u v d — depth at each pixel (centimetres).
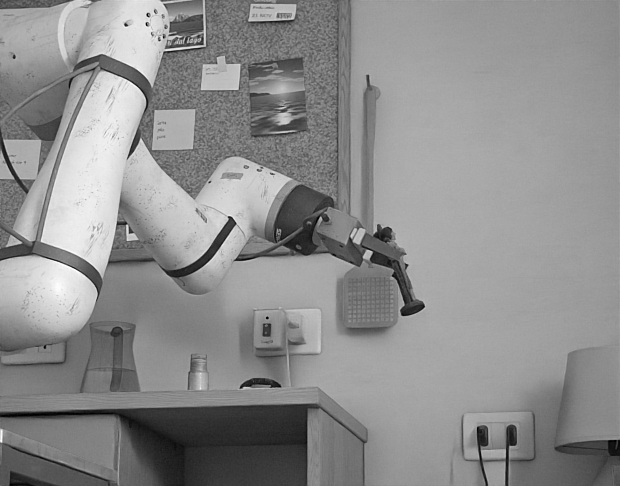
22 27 243.6
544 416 297.5
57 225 217.4
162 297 316.0
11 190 325.7
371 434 302.5
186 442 302.6
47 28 240.2
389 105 316.4
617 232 302.7
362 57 319.7
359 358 306.2
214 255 270.2
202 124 321.5
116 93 229.5
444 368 302.8
